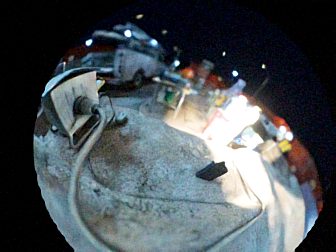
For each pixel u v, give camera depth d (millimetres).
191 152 423
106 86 1810
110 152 234
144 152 308
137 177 239
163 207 198
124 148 274
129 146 290
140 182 234
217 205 274
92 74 93
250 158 545
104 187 155
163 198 229
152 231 86
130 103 1749
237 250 68
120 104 1562
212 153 497
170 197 247
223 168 268
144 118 426
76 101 81
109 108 345
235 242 86
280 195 410
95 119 260
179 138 449
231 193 361
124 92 1990
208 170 284
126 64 1164
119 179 203
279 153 1498
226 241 78
